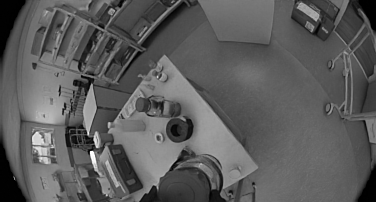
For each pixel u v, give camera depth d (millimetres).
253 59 1186
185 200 86
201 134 504
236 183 1058
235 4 732
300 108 893
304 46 899
